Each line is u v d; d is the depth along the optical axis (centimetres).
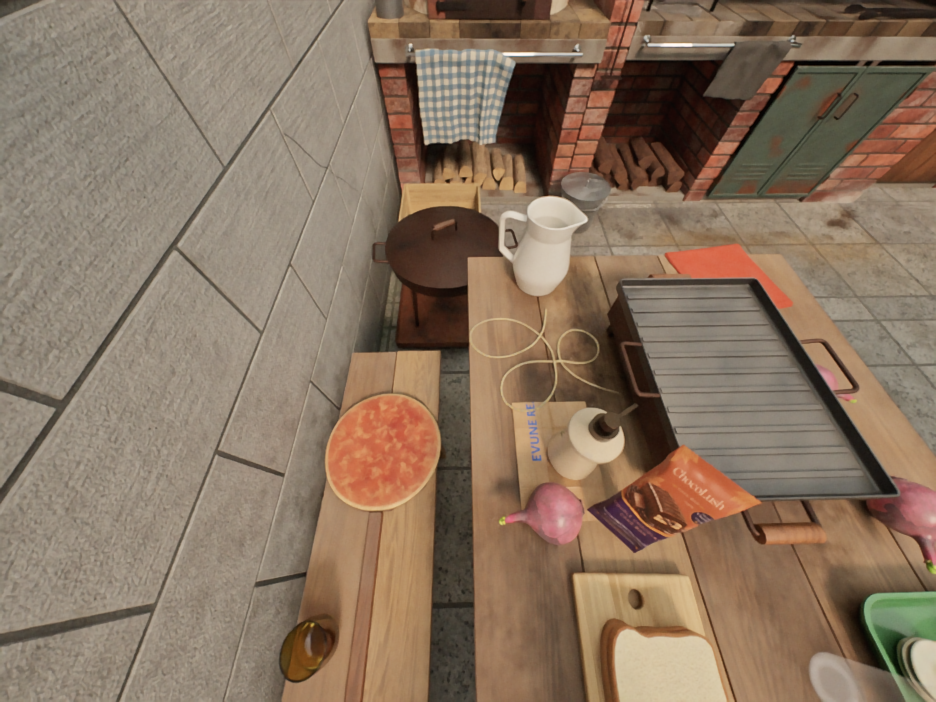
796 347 46.9
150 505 40.0
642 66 199.2
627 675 33.0
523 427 51.8
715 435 40.9
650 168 200.7
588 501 46.1
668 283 53.8
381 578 65.0
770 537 36.1
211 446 49.7
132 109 38.5
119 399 36.6
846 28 135.1
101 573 34.6
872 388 56.4
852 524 45.2
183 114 45.5
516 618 39.5
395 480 73.2
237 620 54.5
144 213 39.8
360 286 120.9
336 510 71.4
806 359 45.5
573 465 43.2
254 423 59.6
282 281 70.0
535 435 51.1
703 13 137.1
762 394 43.9
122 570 36.7
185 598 44.7
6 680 27.4
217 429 50.9
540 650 38.0
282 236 69.8
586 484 47.3
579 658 37.6
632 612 38.6
